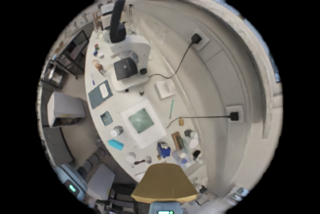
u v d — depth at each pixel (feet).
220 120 1.024
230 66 0.438
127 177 3.441
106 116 1.297
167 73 1.786
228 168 0.710
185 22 0.475
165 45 1.362
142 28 1.551
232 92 0.562
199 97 1.355
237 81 0.439
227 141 0.804
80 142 2.732
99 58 1.288
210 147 1.517
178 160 1.616
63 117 1.146
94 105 1.201
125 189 2.602
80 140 2.768
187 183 0.216
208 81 0.979
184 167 1.628
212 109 1.143
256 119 0.300
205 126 1.506
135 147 1.406
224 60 0.468
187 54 1.043
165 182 0.258
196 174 1.760
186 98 1.623
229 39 0.266
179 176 0.315
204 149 1.669
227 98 0.666
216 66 0.616
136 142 1.275
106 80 1.324
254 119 0.337
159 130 1.417
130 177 3.510
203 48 0.614
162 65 1.777
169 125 1.637
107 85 1.327
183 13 0.339
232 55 0.354
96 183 1.132
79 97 3.114
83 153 2.627
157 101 1.641
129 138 1.399
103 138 1.224
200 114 1.536
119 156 1.269
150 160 1.403
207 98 1.165
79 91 3.122
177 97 1.783
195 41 0.566
